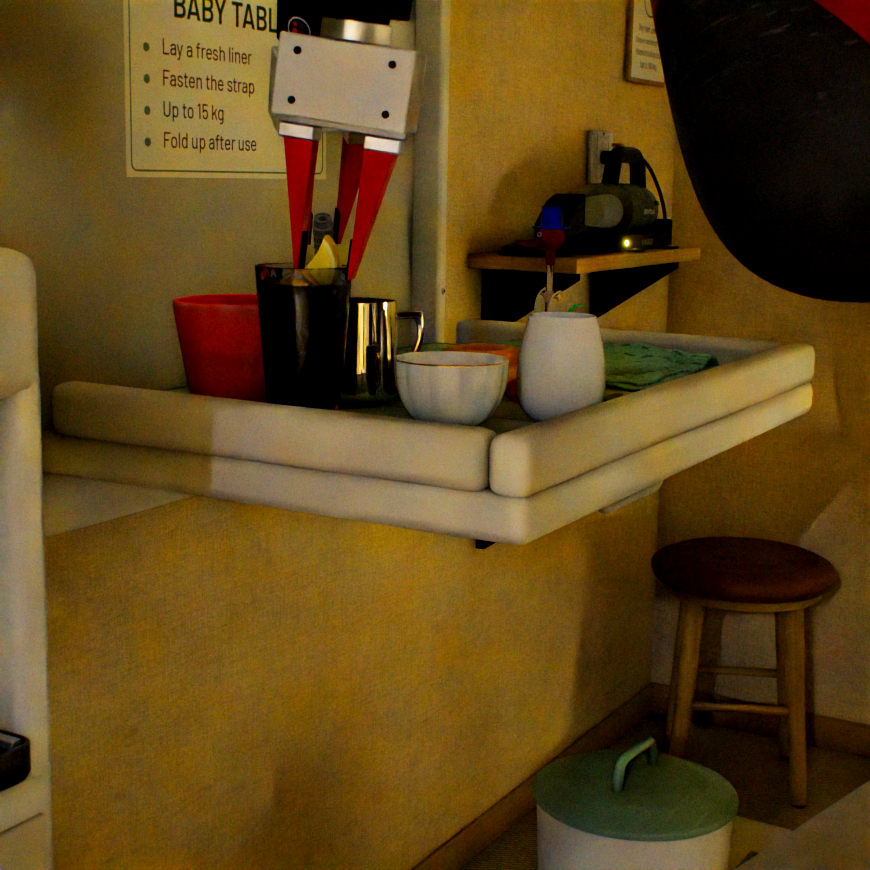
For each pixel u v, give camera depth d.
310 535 1.751
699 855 1.576
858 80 0.562
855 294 0.607
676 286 2.700
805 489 2.631
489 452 1.018
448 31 1.817
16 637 0.885
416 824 2.058
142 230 1.423
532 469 1.010
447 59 1.822
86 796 1.449
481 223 2.048
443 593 2.060
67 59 1.313
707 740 2.702
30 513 0.879
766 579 2.342
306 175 1.154
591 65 2.315
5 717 0.898
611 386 1.442
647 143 2.550
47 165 1.305
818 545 2.634
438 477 1.037
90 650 1.433
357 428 1.067
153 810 1.543
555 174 2.240
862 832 0.677
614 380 1.468
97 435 1.197
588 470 1.102
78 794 1.438
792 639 2.389
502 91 2.063
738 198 0.592
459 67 1.950
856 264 0.586
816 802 2.440
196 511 1.556
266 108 1.575
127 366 1.423
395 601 1.944
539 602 2.347
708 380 1.324
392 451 1.053
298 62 1.122
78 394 1.201
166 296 1.463
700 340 1.660
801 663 2.394
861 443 2.569
